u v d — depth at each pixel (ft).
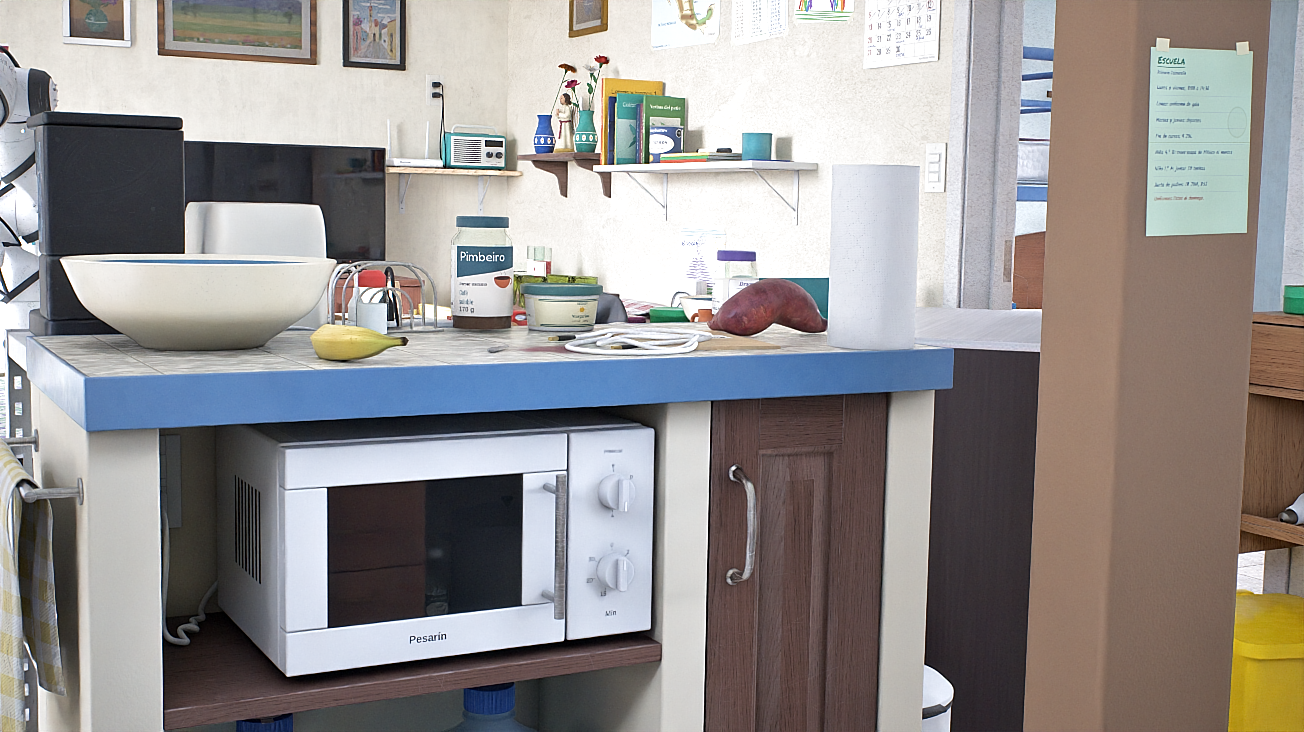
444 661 5.700
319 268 5.749
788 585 6.267
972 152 11.797
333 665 5.394
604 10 17.022
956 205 11.864
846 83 13.145
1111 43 5.140
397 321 6.910
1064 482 5.402
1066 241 5.356
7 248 10.623
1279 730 8.008
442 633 5.580
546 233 18.697
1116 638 5.285
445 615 5.583
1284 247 9.213
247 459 5.712
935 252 12.166
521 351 5.915
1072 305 5.340
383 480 5.414
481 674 5.635
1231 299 5.389
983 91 11.789
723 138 14.963
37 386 5.847
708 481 6.015
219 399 4.975
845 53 13.144
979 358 8.852
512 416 6.126
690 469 5.968
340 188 18.164
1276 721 7.994
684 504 5.971
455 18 19.183
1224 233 5.340
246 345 5.782
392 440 5.488
